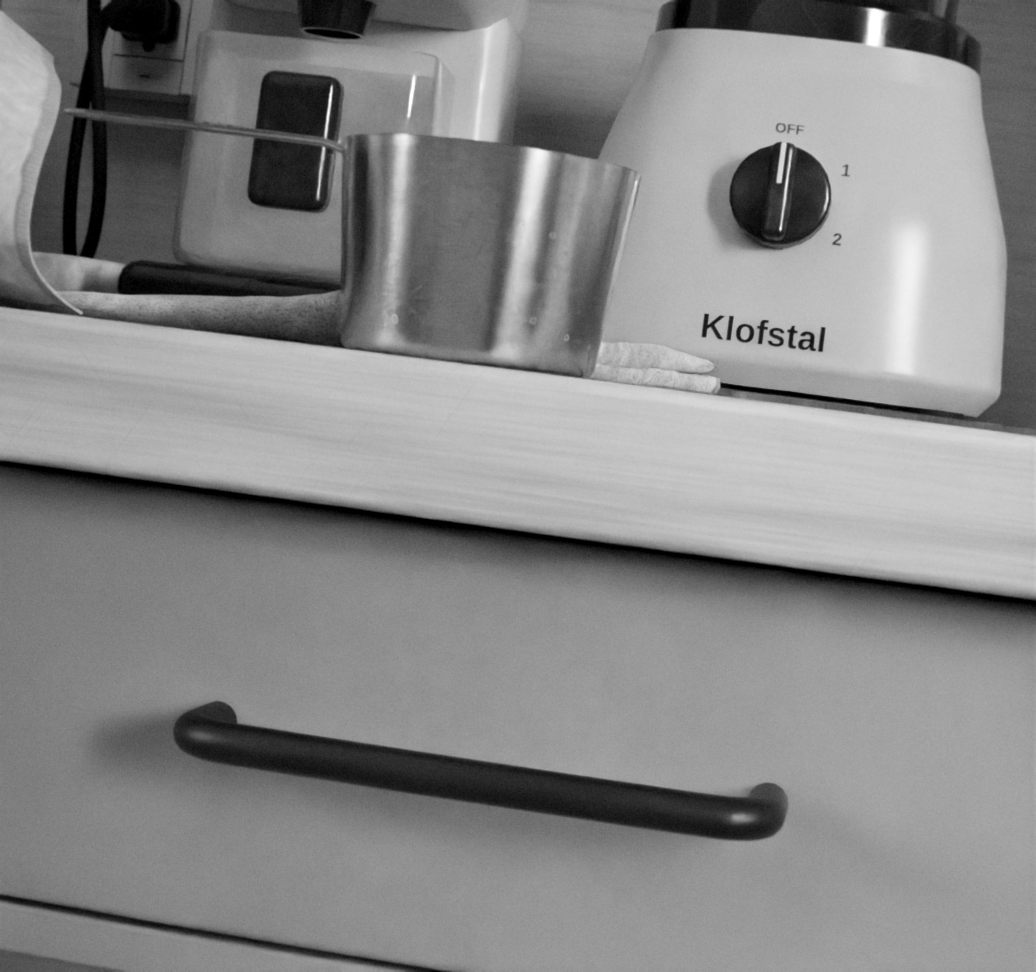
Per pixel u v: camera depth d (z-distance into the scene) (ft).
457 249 1.997
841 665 2.038
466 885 2.090
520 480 1.967
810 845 2.045
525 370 2.031
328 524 2.102
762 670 2.049
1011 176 3.508
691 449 1.946
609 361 2.358
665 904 2.065
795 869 2.048
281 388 1.995
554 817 2.078
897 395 2.759
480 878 2.088
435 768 1.963
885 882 2.036
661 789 1.946
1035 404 3.509
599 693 2.070
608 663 2.068
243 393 2.000
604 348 2.334
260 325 2.258
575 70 3.600
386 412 1.982
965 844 2.026
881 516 1.924
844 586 2.038
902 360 2.741
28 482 2.142
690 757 2.059
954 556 1.916
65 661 2.140
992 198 2.859
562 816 1.959
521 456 1.966
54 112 2.137
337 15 2.934
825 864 2.044
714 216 2.770
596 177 2.022
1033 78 3.499
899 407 2.941
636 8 3.585
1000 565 1.911
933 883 2.030
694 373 2.581
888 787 2.034
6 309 2.038
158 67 3.572
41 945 2.157
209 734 1.991
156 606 2.127
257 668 2.114
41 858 2.148
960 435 1.915
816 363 2.740
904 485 1.921
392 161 2.013
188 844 2.127
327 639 2.104
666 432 1.948
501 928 2.087
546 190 1.998
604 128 3.596
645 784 2.065
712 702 2.055
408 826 2.097
